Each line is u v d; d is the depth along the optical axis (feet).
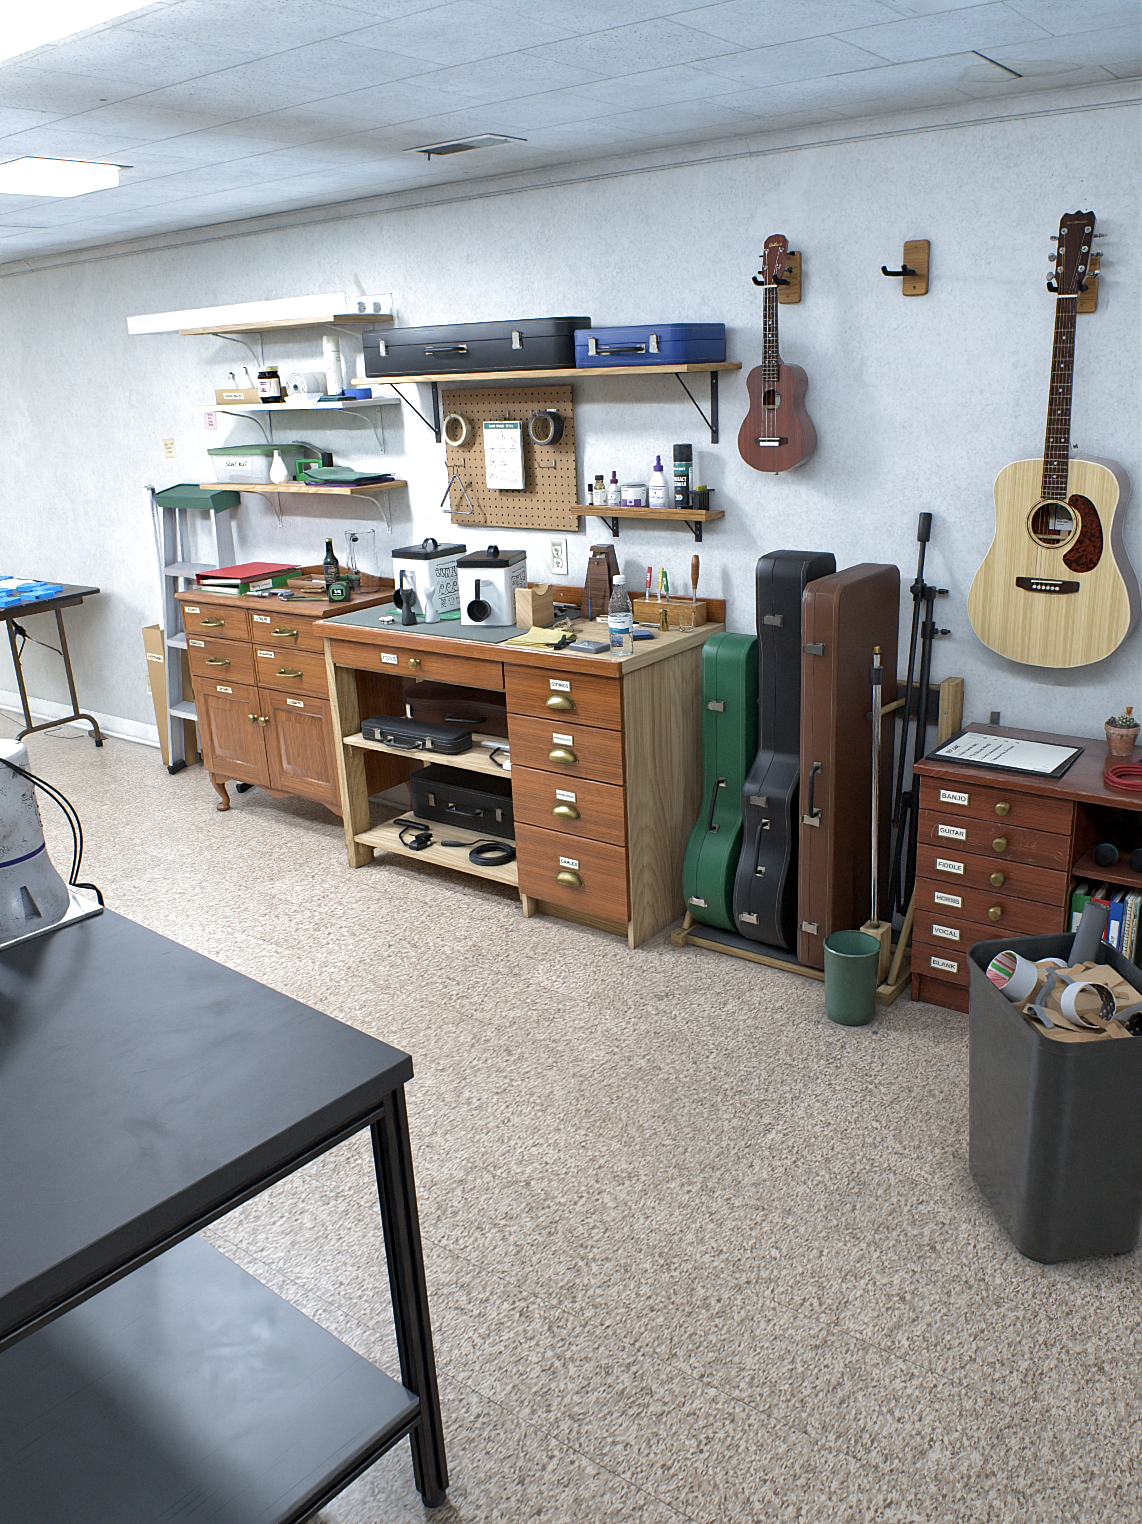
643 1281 7.257
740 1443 6.114
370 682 13.857
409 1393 5.584
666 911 11.776
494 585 11.870
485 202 12.065
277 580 14.637
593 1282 7.268
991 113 9.024
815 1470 5.938
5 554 19.609
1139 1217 7.152
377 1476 6.012
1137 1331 6.675
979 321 9.565
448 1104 9.116
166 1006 5.565
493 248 12.165
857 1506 5.732
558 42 6.950
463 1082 9.390
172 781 16.751
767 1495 5.816
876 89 8.511
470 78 7.730
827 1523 5.653
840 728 9.812
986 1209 7.719
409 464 13.682
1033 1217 7.123
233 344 14.888
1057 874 9.106
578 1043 9.862
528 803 11.588
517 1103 9.092
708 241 10.756
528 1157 8.461
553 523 12.598
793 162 10.092
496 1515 5.776
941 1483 5.826
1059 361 8.872
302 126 8.959
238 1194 4.544
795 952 10.932
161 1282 6.342
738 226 10.547
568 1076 9.410
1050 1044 6.640
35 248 15.626
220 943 11.877
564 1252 7.529
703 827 11.076
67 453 17.726
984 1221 7.612
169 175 10.748
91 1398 5.607
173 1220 4.277
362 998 10.720
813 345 10.449
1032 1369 6.466
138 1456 5.287
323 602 13.543
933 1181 8.011
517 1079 9.400
